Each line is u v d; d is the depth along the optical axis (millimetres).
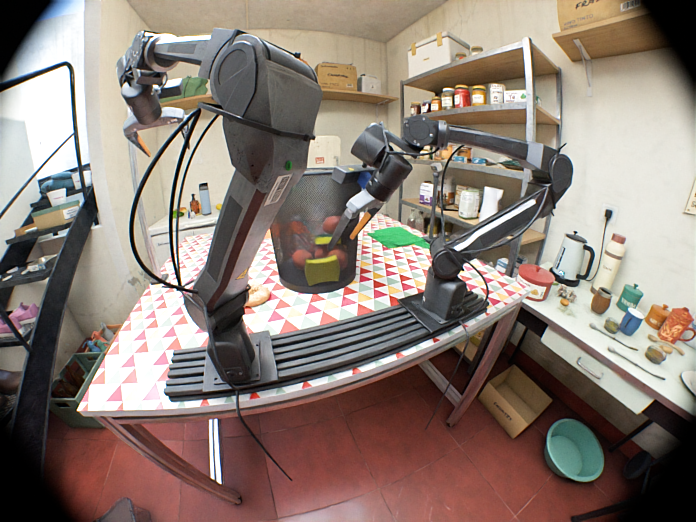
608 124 528
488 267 728
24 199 610
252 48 109
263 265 766
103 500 337
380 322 452
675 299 355
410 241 941
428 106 1324
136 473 501
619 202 571
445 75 1132
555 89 712
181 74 1433
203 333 438
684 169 289
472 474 638
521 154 307
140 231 1349
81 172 752
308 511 550
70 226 708
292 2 1170
